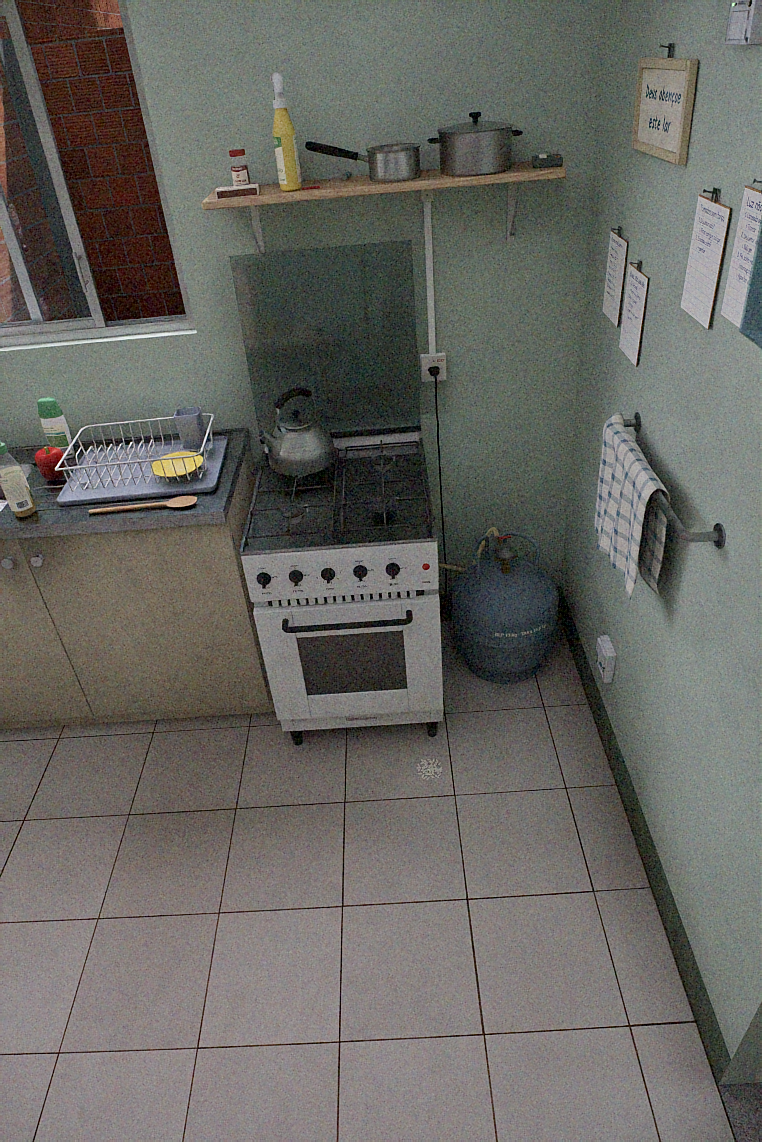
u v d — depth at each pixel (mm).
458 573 2722
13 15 1773
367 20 1757
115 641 2259
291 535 1943
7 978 1843
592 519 2244
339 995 1752
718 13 1195
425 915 1898
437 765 2289
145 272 5607
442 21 1760
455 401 2331
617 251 1797
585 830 2061
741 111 1151
